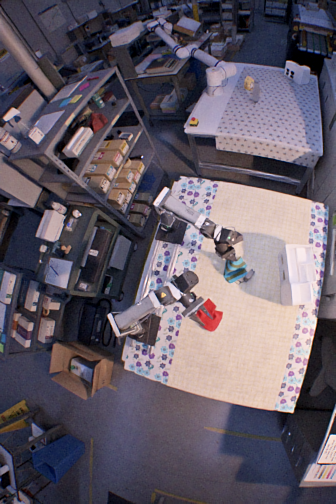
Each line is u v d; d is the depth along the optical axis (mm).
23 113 865
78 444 1533
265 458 1525
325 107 1598
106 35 2377
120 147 1330
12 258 2252
